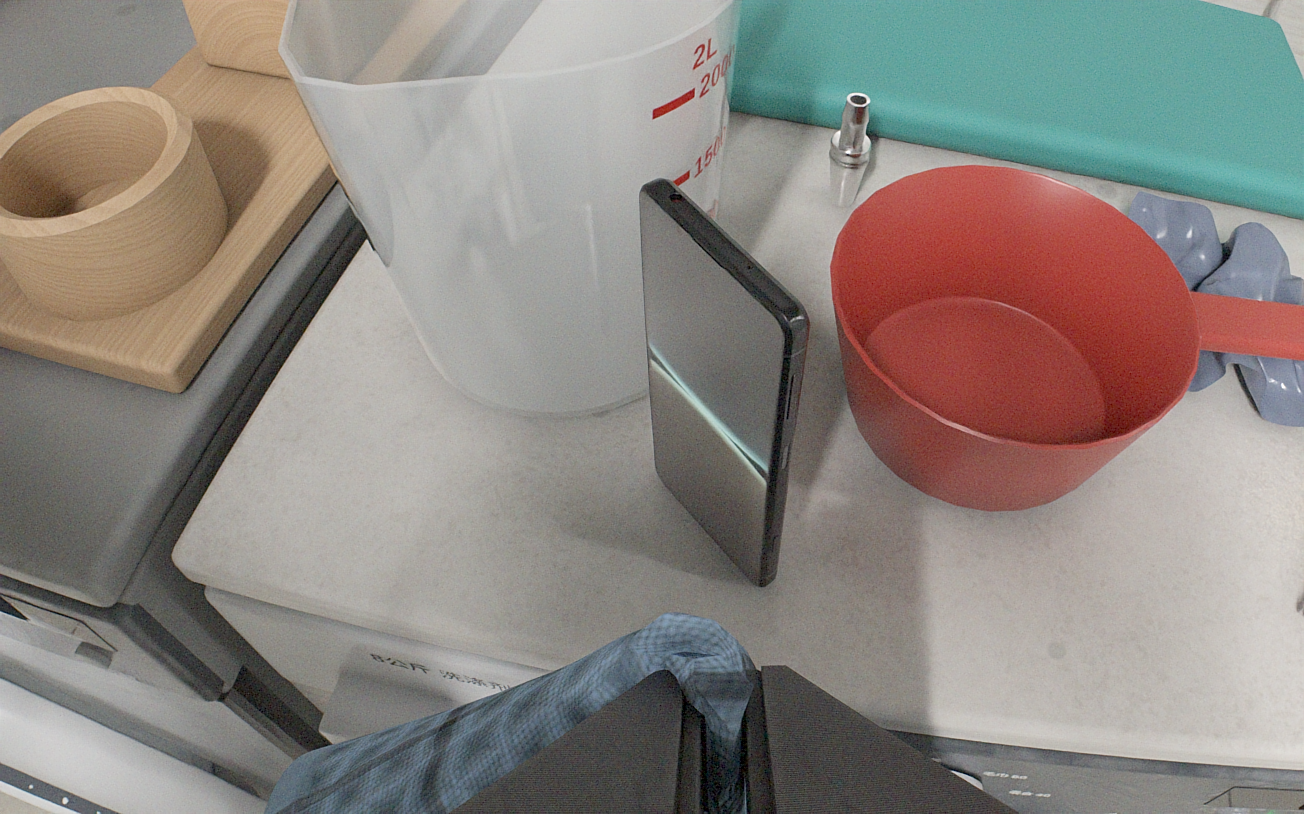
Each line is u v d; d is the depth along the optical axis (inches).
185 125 13.26
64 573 10.73
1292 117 23.42
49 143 12.93
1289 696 13.90
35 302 12.35
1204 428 17.29
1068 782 14.29
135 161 14.28
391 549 12.38
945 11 23.15
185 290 13.51
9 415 11.89
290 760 17.10
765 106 20.12
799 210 18.91
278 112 16.65
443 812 4.09
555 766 3.08
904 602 13.74
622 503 13.79
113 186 14.22
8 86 16.33
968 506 14.75
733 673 3.76
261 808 20.57
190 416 12.86
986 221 16.98
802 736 3.50
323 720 13.09
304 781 4.70
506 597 12.37
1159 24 25.19
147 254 12.66
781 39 20.83
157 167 12.48
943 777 3.23
